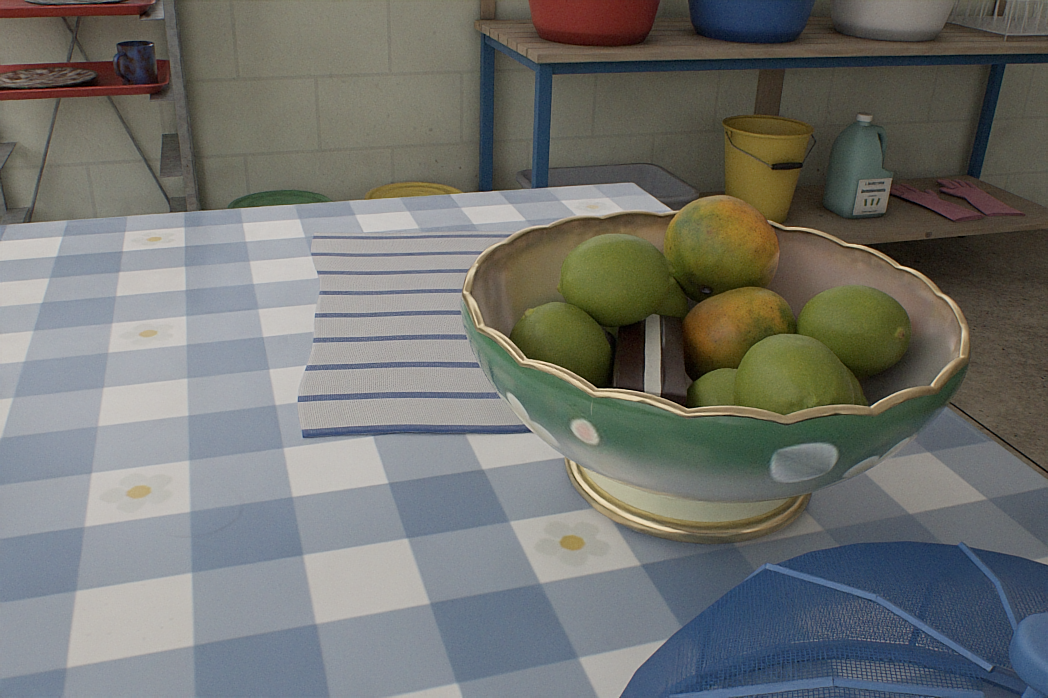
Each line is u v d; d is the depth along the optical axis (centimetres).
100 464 63.8
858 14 253.1
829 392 47.5
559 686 47.6
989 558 41.1
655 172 281.8
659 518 57.9
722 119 300.6
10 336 80.4
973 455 67.9
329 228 106.3
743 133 265.1
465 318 55.9
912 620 35.1
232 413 70.2
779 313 61.8
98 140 249.4
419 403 72.1
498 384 53.5
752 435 46.0
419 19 260.6
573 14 224.5
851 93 310.4
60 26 235.5
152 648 49.0
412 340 81.7
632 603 53.2
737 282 65.4
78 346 79.1
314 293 90.2
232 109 256.2
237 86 254.0
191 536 57.3
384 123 269.9
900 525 60.2
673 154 300.8
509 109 278.9
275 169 266.4
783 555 57.3
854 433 46.9
